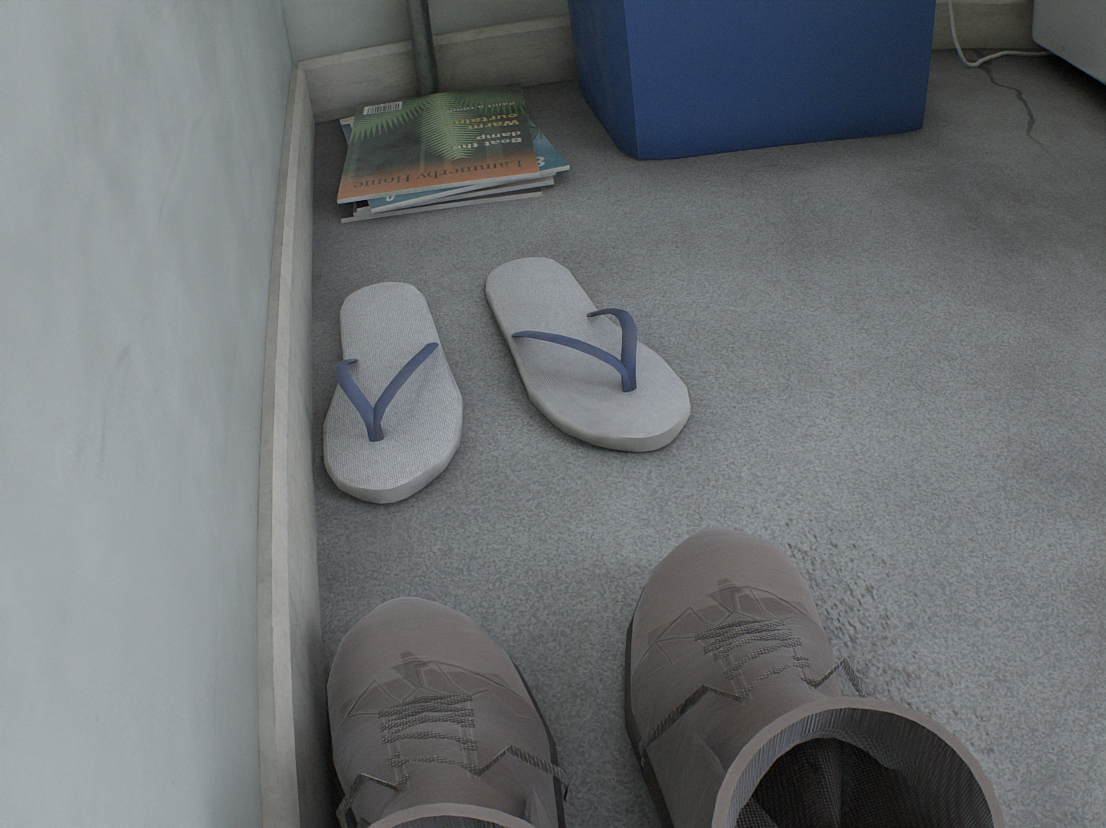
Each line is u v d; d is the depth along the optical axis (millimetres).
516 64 1260
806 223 934
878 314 807
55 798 209
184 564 384
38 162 280
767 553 536
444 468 697
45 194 285
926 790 325
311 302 896
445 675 488
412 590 619
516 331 806
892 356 760
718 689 385
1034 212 931
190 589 385
